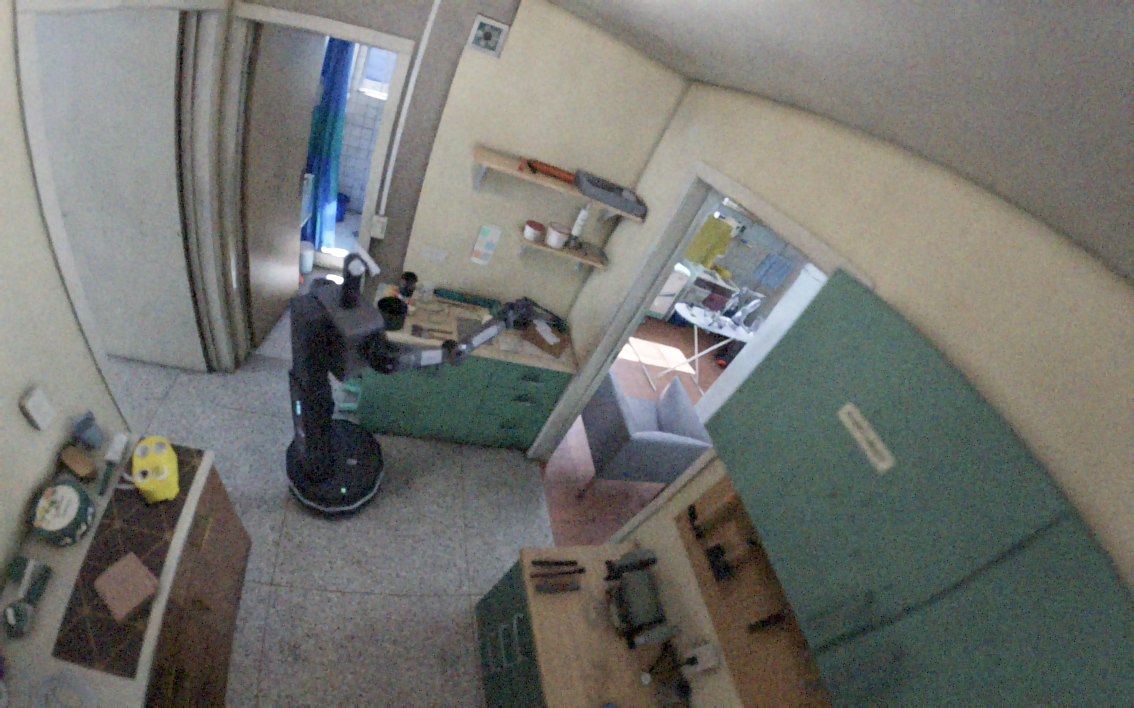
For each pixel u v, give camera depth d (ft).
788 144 3.513
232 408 6.246
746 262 18.092
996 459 1.127
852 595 1.588
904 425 1.576
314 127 7.938
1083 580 0.659
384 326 5.752
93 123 2.975
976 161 1.573
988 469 1.152
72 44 2.186
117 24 2.372
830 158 3.033
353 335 3.929
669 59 4.618
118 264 4.407
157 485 2.503
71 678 1.206
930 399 1.472
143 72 2.932
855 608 1.548
